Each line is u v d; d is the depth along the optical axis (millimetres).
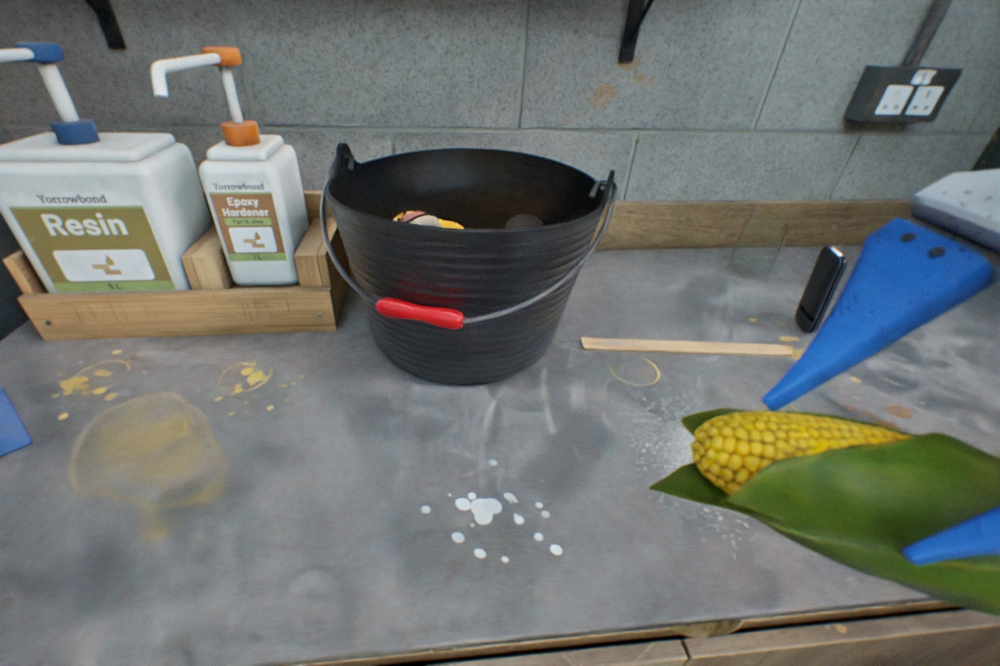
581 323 689
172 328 625
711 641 462
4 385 542
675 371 597
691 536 402
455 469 456
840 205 913
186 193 610
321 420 507
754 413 187
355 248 478
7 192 521
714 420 189
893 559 157
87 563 369
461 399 542
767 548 394
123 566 367
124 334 623
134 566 368
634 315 712
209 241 622
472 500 427
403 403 534
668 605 353
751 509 178
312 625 335
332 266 637
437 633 333
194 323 624
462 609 347
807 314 668
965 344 668
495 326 489
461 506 420
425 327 494
